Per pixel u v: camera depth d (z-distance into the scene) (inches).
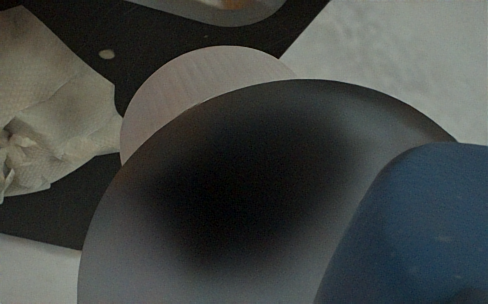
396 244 2.38
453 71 35.52
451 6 37.06
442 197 2.52
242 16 18.01
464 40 36.51
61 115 20.65
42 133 20.45
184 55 5.05
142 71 21.32
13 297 25.09
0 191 20.82
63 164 21.53
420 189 2.53
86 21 20.27
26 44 19.90
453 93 35.01
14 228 24.76
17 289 25.23
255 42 20.92
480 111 35.17
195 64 4.96
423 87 34.53
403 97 33.91
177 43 20.82
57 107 20.61
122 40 20.68
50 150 20.73
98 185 23.81
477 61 36.29
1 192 20.89
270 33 20.77
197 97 4.74
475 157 2.75
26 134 20.57
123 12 20.16
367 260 2.40
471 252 2.36
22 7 19.87
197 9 17.84
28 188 21.83
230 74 4.83
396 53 34.73
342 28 34.18
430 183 2.56
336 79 33.00
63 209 24.36
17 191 21.93
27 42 19.91
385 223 2.44
